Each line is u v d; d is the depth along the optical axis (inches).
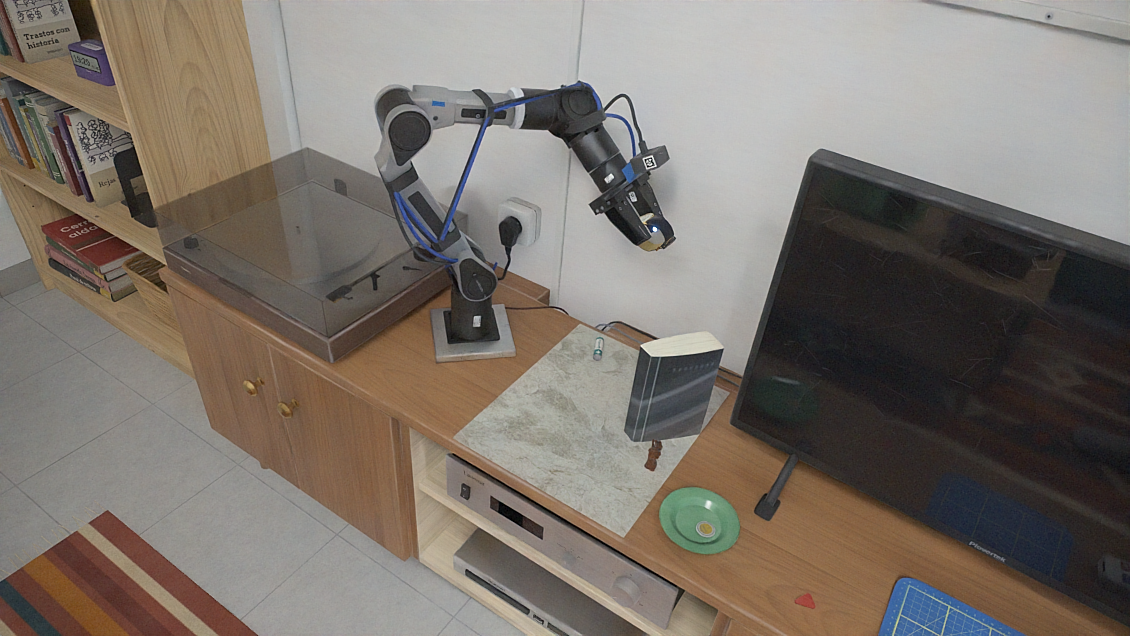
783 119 39.84
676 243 47.69
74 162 68.84
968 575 38.47
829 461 40.18
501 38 47.49
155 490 65.64
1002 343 31.69
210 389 60.12
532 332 51.75
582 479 41.61
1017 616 36.77
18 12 62.72
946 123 35.52
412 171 40.77
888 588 37.50
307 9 56.10
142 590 57.94
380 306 48.85
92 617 55.94
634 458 43.13
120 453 68.61
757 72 39.39
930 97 35.36
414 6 50.19
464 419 44.67
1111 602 34.41
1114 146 32.27
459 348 48.95
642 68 43.01
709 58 40.48
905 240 32.04
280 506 65.26
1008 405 32.83
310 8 55.87
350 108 58.86
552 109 41.74
